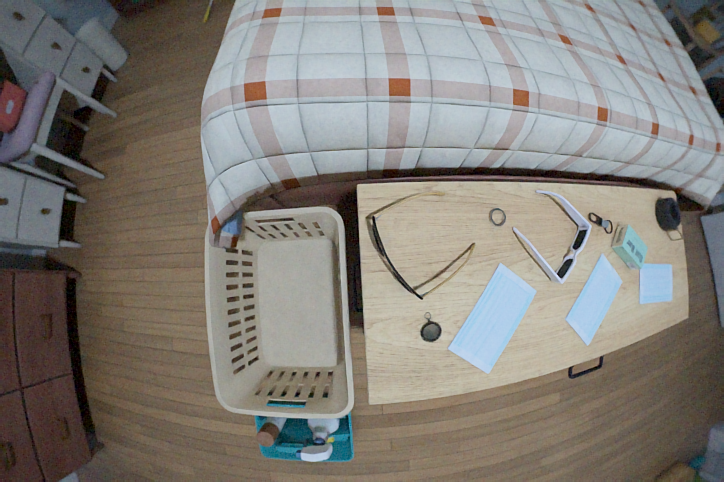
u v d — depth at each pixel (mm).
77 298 827
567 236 417
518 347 390
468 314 398
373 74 299
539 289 404
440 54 307
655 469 699
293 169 419
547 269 387
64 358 651
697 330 816
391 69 300
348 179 484
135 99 967
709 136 313
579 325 391
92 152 928
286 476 751
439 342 392
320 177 461
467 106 317
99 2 899
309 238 859
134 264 856
